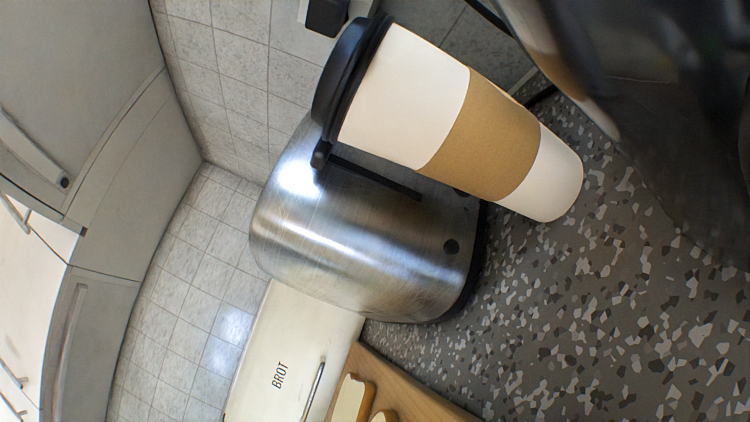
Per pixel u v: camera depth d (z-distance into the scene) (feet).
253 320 2.237
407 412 0.624
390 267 0.682
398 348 1.006
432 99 0.430
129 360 1.666
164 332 1.908
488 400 0.485
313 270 0.705
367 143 0.493
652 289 0.278
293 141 0.743
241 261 2.386
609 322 0.329
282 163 0.707
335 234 0.664
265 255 0.737
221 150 2.237
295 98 1.398
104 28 0.755
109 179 1.241
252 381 1.378
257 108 1.564
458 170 0.494
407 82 0.418
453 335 0.733
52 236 0.957
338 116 0.437
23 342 0.610
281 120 1.606
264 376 1.362
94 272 1.247
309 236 0.657
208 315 2.115
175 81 1.519
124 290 1.677
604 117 0.169
